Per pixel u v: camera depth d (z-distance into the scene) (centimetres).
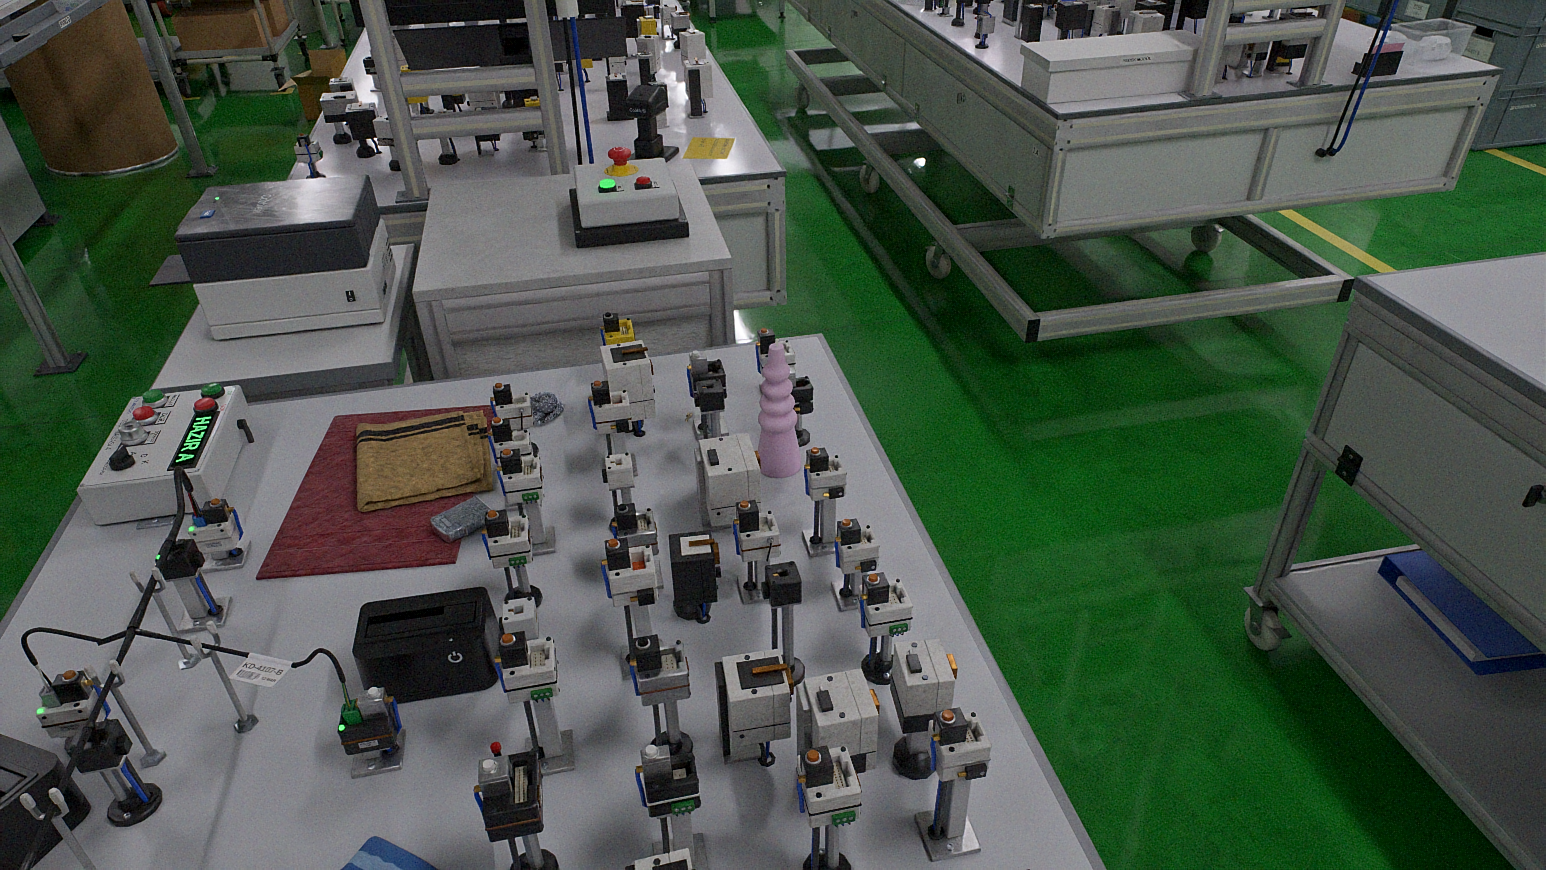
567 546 119.1
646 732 96.4
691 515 123.4
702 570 103.0
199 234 152.1
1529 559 153.4
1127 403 305.3
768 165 225.6
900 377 320.6
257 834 88.5
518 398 131.3
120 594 114.1
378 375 156.9
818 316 355.9
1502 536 157.3
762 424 126.0
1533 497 148.8
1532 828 164.6
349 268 160.1
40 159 505.4
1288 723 206.3
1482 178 447.1
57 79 461.0
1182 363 324.0
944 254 370.4
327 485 129.3
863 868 84.4
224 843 87.9
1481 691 187.4
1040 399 308.2
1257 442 287.3
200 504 124.9
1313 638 203.5
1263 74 274.3
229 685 95.2
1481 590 162.3
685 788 77.4
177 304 372.6
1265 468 277.1
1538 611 153.2
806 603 110.3
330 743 96.3
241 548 118.9
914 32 344.0
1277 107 263.5
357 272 160.2
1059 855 85.1
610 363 130.4
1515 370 151.0
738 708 86.5
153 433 129.4
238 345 161.2
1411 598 206.3
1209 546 251.1
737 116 255.6
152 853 87.4
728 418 141.0
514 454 111.8
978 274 335.9
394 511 124.6
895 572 114.2
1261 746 201.8
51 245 418.3
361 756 94.2
